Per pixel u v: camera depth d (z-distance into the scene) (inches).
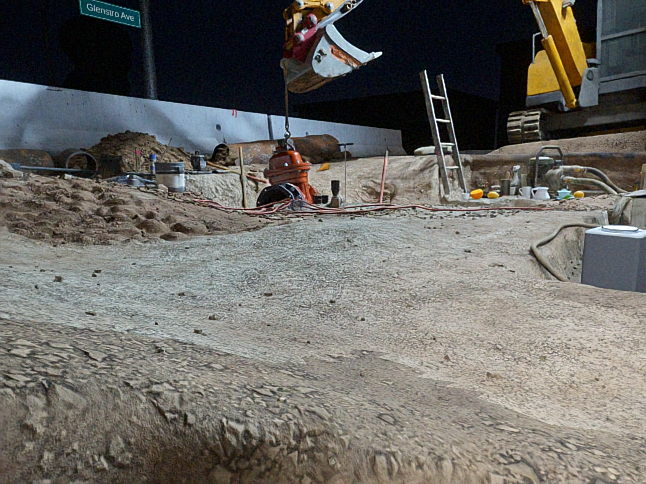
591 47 280.74
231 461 12.39
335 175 251.58
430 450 14.18
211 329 26.08
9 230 67.24
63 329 16.37
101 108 229.18
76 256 61.36
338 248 56.81
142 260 59.53
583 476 14.61
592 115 249.58
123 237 72.06
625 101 243.29
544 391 23.64
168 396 13.01
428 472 13.62
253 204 220.74
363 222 70.34
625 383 24.94
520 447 15.56
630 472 15.24
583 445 16.98
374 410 15.87
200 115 284.28
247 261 54.86
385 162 204.10
